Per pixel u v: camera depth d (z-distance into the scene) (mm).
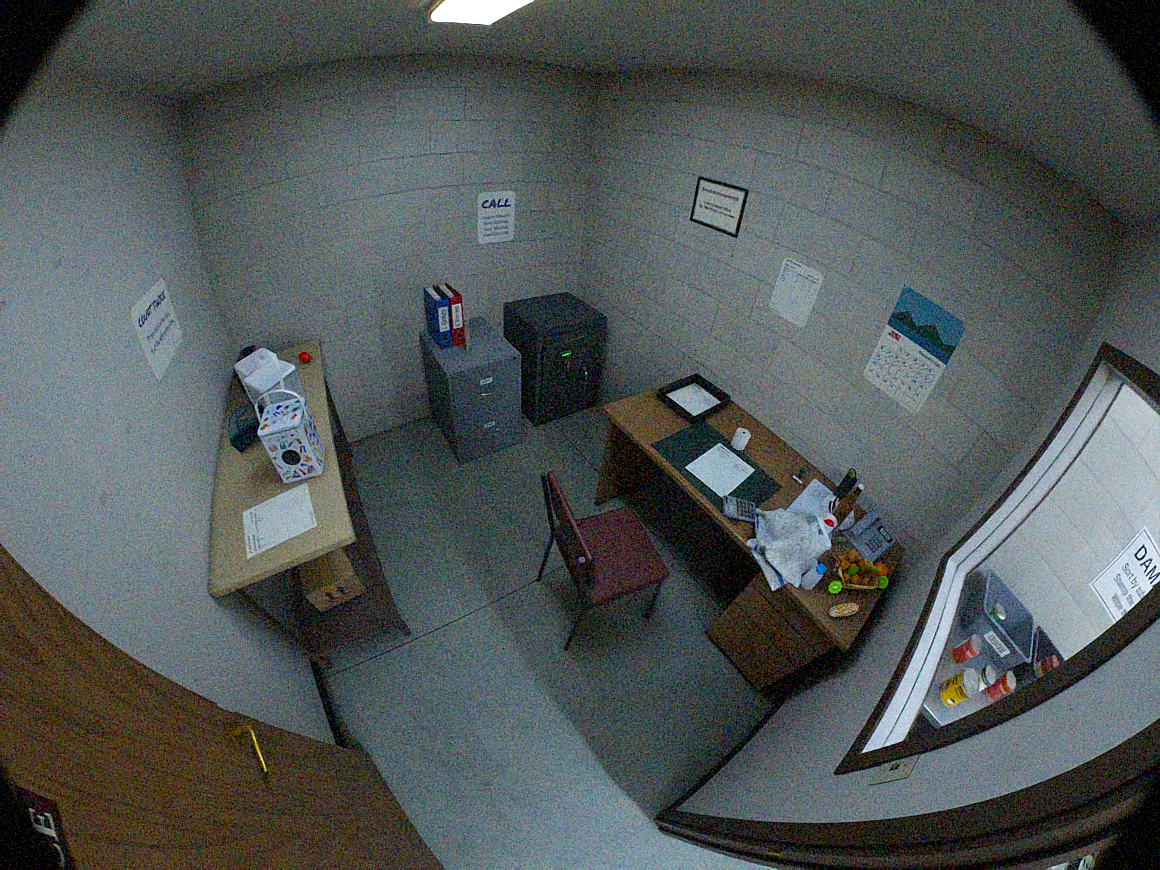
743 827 624
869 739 579
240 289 1481
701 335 2084
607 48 1239
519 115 1784
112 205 402
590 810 1166
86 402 388
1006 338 781
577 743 1387
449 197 1925
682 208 1837
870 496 1491
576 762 1323
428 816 1055
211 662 643
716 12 647
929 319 1037
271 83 909
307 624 1402
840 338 1407
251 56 604
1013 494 722
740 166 1450
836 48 598
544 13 837
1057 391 638
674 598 1963
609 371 2946
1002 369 828
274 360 1128
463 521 2192
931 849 169
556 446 2735
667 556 2157
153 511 625
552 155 2080
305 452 1106
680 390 2042
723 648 1693
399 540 2037
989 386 894
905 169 864
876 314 1227
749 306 1752
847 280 1281
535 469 2555
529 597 1897
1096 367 384
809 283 1435
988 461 956
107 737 144
